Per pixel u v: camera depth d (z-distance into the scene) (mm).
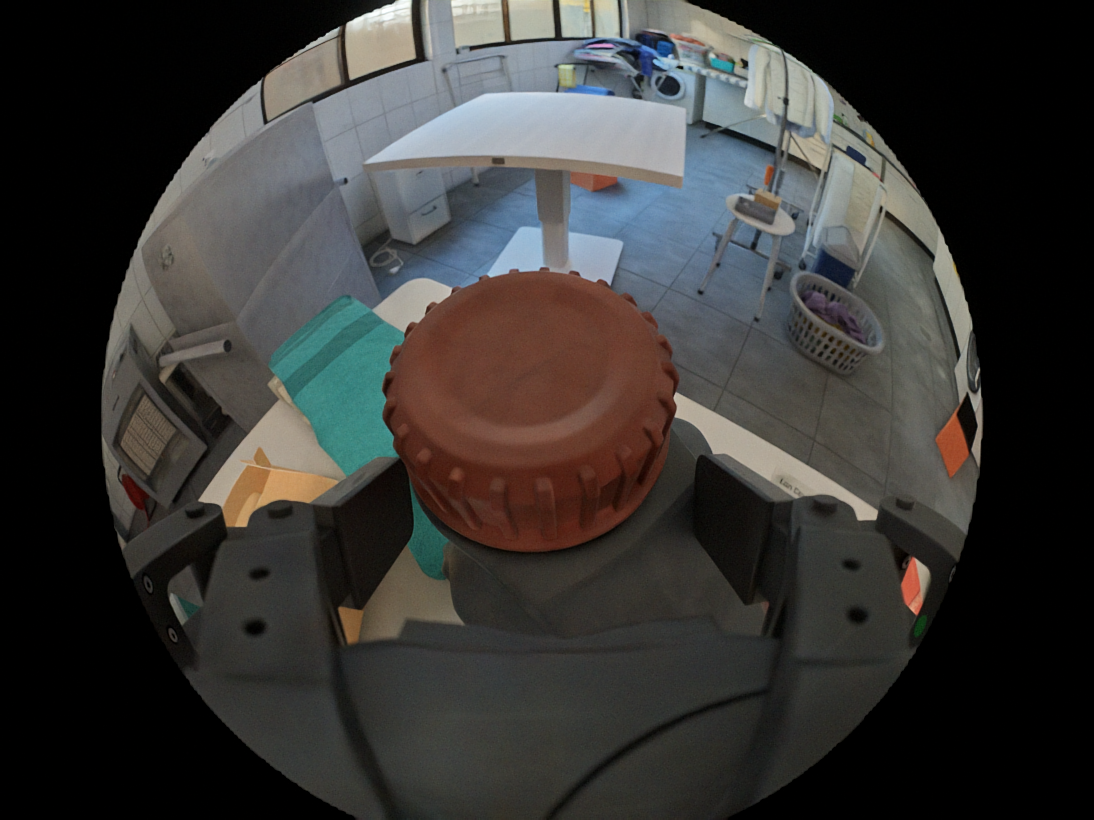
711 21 2014
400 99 1622
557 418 74
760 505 64
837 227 1412
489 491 68
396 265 1929
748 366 1463
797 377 1426
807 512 52
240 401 904
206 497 450
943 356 1492
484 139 1039
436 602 383
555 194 1444
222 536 50
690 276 1770
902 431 1250
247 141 534
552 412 75
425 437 71
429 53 1515
